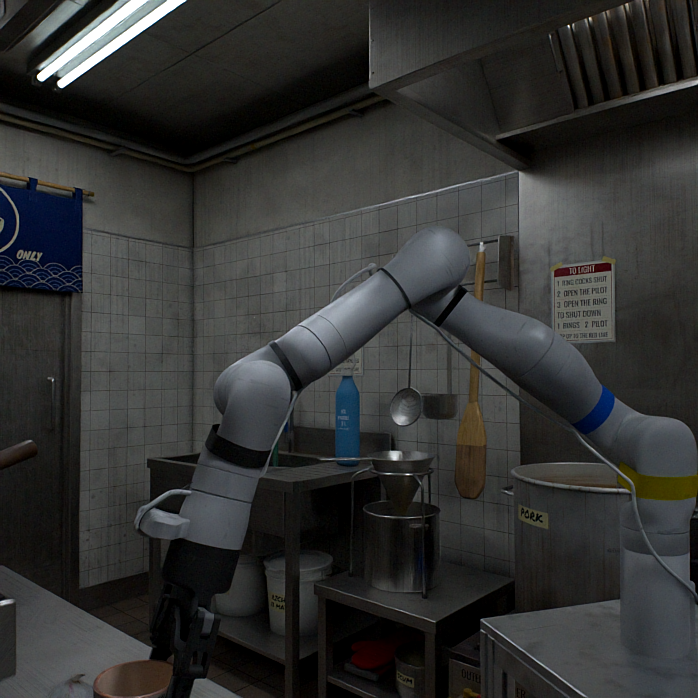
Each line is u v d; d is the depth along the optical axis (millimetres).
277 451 2852
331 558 2501
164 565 644
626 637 879
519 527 1696
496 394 2282
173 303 3490
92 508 3120
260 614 2596
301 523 2494
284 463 2912
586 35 1814
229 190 3382
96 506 3136
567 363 842
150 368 3375
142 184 3367
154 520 604
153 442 3381
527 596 1651
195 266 3579
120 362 3246
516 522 1723
